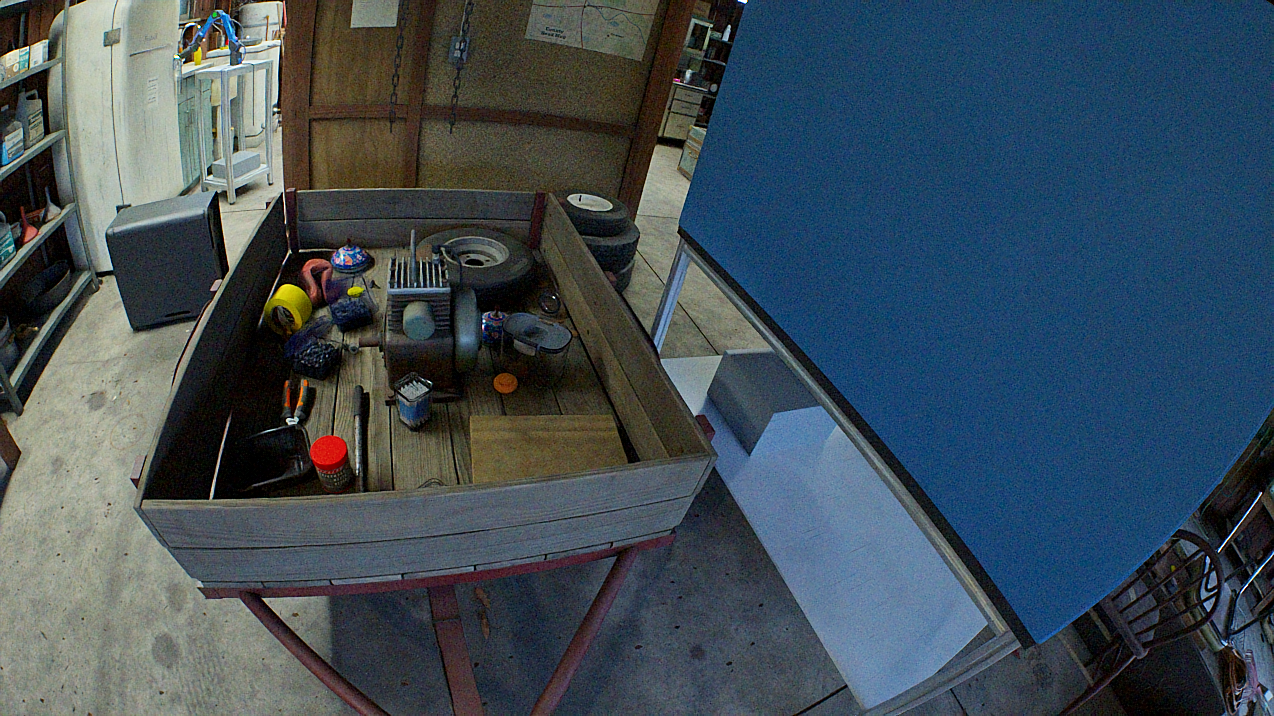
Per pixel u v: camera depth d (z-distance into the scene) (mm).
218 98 2410
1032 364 546
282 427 843
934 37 604
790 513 1299
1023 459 558
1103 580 412
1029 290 544
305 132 1800
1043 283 522
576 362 1366
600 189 2646
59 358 1072
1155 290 364
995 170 566
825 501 1364
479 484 692
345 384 1071
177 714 560
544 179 2486
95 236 1376
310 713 737
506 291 1448
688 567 1348
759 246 1092
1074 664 1161
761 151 1052
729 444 1470
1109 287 428
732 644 1171
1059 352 506
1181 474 325
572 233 1487
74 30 725
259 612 626
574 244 1473
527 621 1104
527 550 841
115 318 1366
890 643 999
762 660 1143
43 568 556
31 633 397
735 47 1083
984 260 608
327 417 978
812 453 1525
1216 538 2083
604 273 1313
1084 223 450
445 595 816
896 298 769
